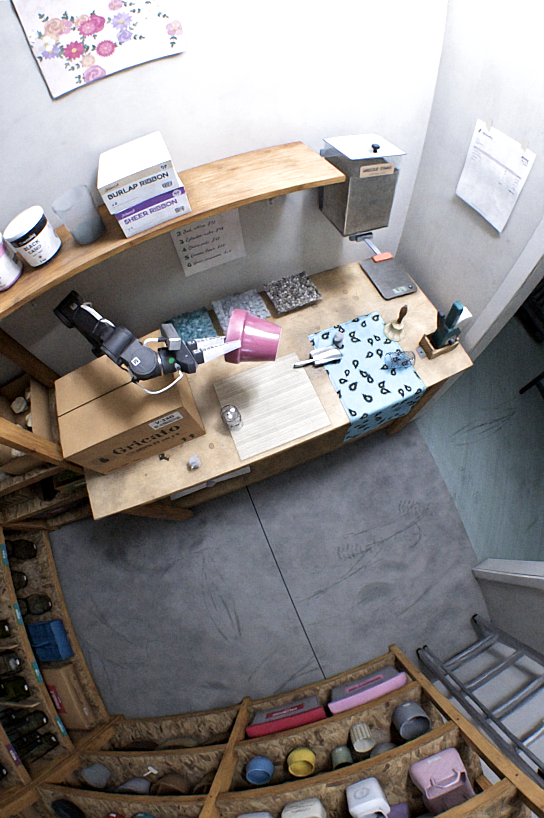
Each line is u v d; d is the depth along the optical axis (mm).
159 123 556
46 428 1054
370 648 1423
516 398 1841
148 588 1677
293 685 1386
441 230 952
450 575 1514
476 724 752
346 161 701
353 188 702
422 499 1706
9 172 486
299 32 413
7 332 893
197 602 1628
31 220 518
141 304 1082
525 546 1483
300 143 702
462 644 1334
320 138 718
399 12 352
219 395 1103
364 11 359
